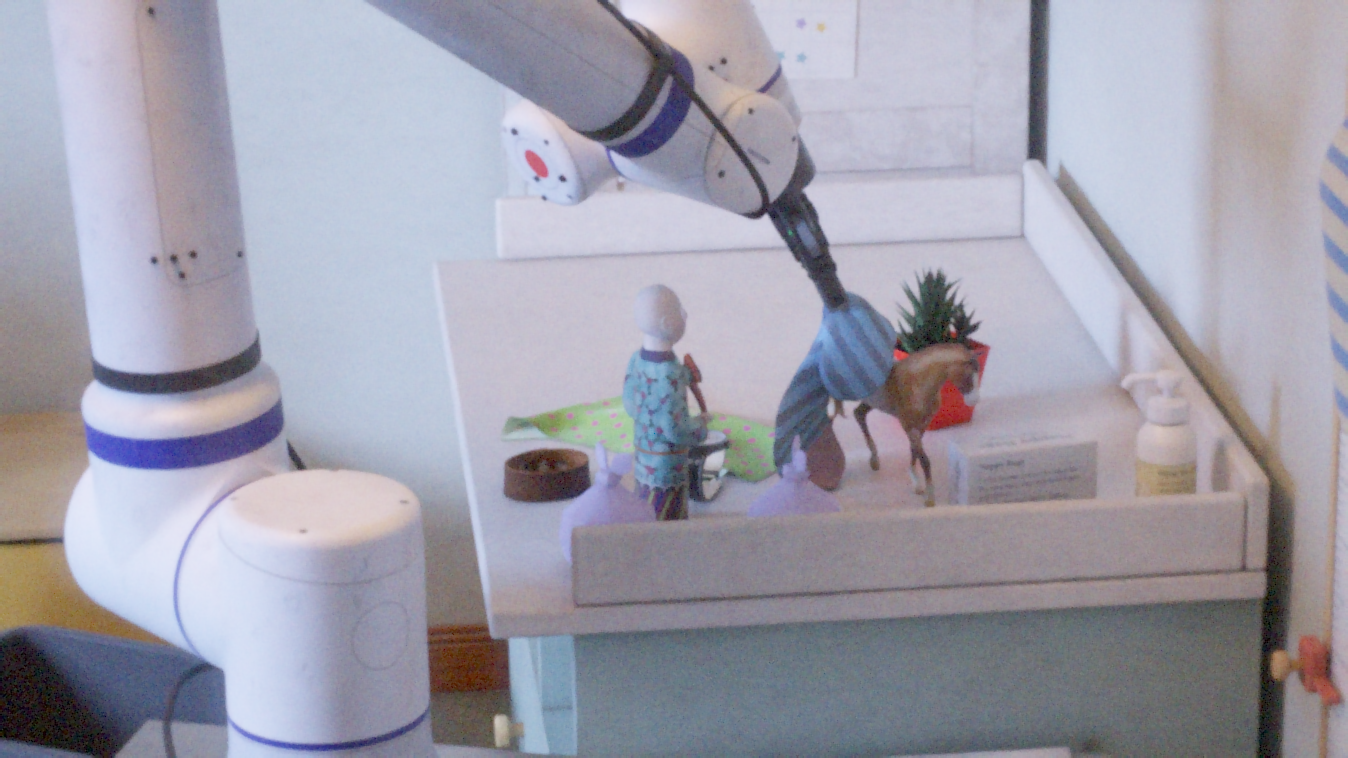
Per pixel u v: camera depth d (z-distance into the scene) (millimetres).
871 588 3361
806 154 3467
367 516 3017
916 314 3731
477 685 5447
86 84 3007
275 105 5173
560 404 3836
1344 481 3168
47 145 5158
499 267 4266
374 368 5303
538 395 3862
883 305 4118
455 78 5186
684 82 3152
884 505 3560
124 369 3092
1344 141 2795
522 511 3559
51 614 4865
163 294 3060
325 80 5169
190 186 3038
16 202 5178
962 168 4396
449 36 3034
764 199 3209
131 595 3156
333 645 3008
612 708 3384
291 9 5134
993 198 4320
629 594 3339
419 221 5244
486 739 5295
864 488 3602
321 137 5193
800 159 3457
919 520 3345
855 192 4301
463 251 5263
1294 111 3324
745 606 3353
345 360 5295
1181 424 3411
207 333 3082
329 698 3022
